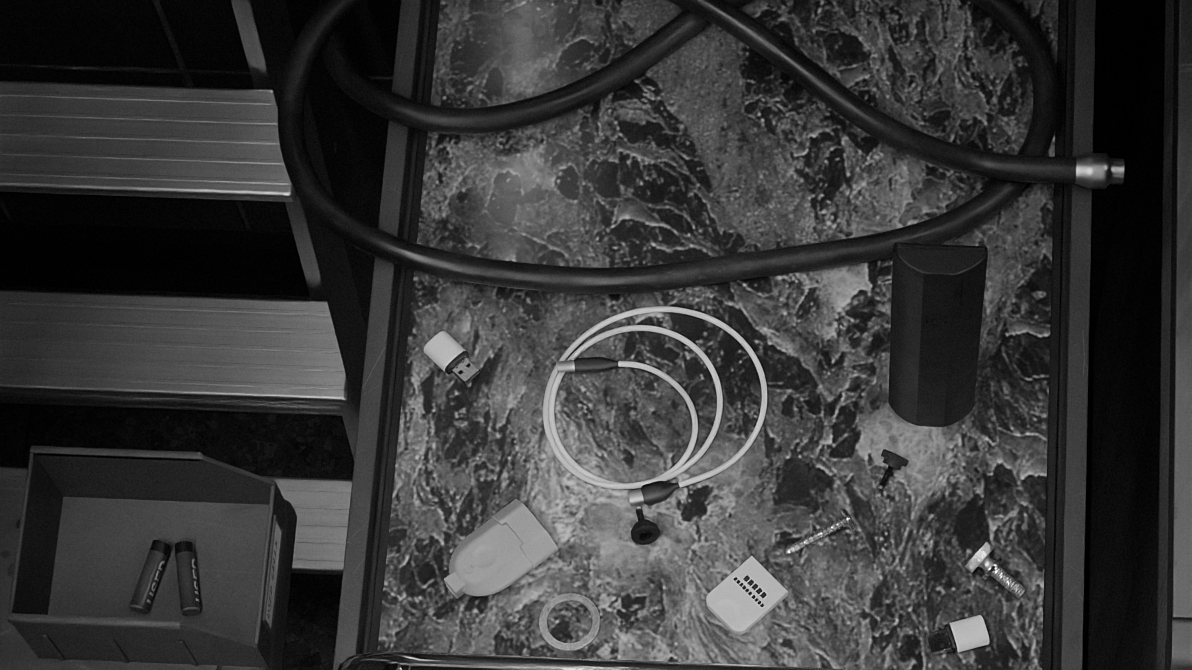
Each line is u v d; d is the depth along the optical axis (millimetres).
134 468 1727
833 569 1770
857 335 1817
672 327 1821
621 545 1778
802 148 1856
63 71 2336
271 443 2654
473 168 1856
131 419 2664
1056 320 1820
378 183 2487
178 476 1736
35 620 1680
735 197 1847
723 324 1817
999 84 1868
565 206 1847
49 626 1692
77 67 2333
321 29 1859
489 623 1764
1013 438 1794
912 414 1784
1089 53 1859
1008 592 1764
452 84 1875
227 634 1747
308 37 1857
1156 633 1907
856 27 1882
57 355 2214
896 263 1622
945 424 1793
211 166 2021
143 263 2650
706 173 1852
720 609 1758
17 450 2657
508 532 1759
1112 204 2459
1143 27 2198
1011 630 1756
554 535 1780
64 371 2211
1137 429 2129
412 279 1837
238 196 2020
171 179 2018
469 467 1795
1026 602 1762
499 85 1874
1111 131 2345
